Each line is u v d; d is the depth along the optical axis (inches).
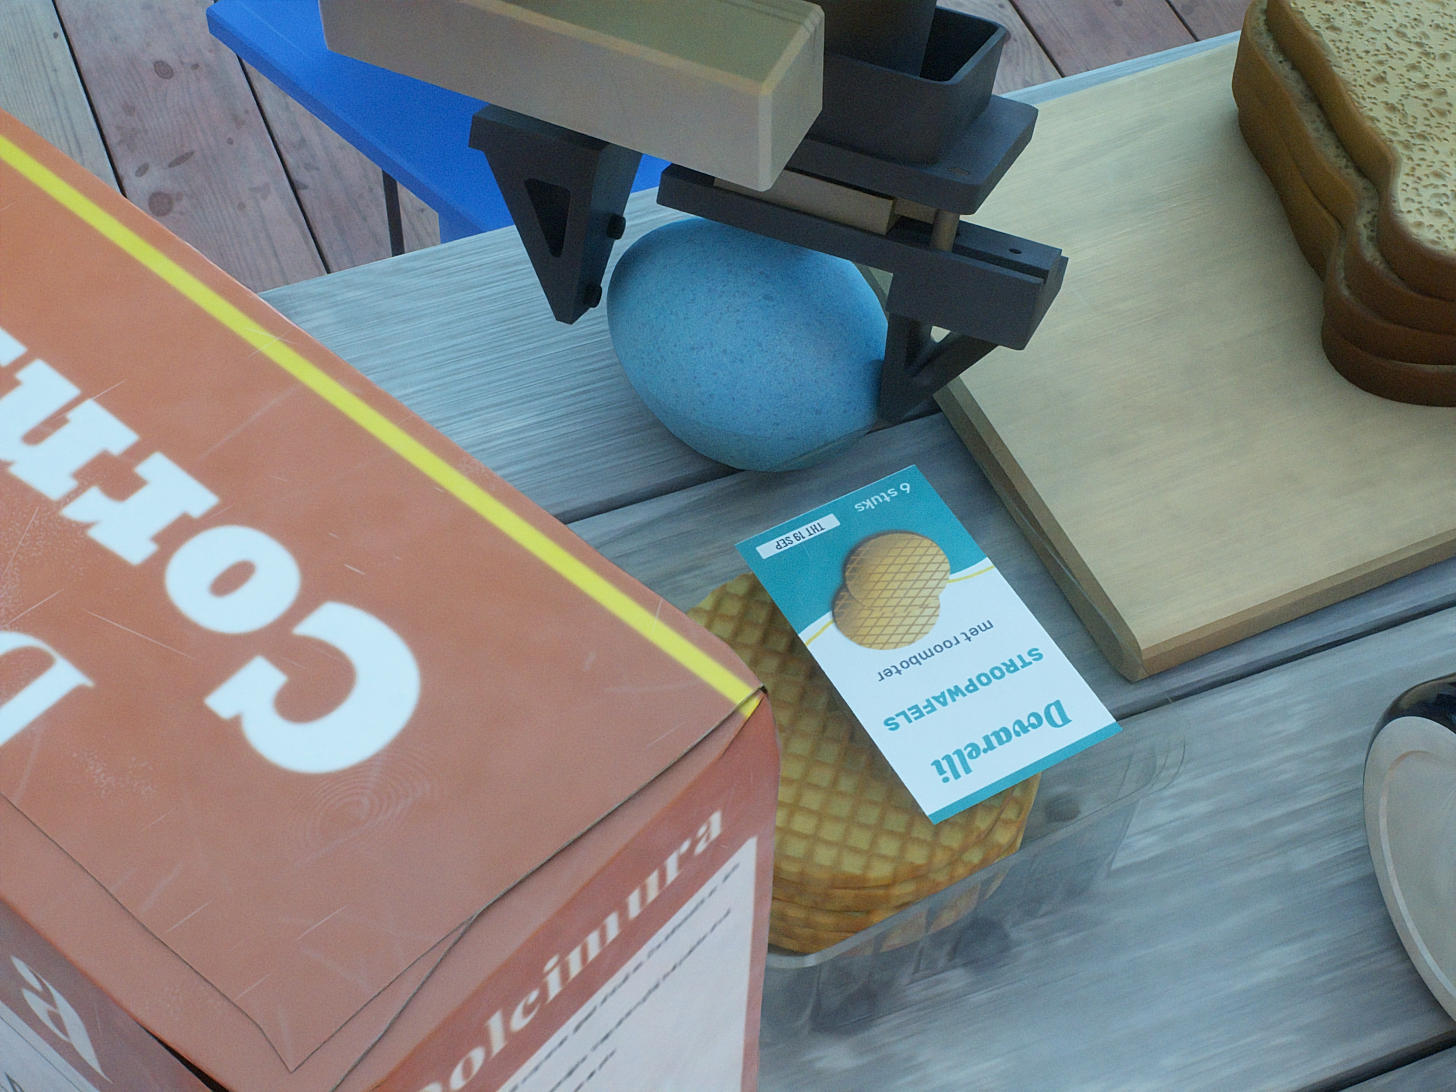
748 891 10.55
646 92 17.09
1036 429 24.32
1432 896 20.88
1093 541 23.53
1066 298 25.36
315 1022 8.71
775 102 16.81
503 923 8.99
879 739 20.37
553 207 23.96
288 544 9.93
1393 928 21.95
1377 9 25.16
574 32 17.00
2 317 10.60
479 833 9.17
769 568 21.37
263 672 9.57
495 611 9.76
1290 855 22.36
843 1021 21.28
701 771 9.39
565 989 9.49
